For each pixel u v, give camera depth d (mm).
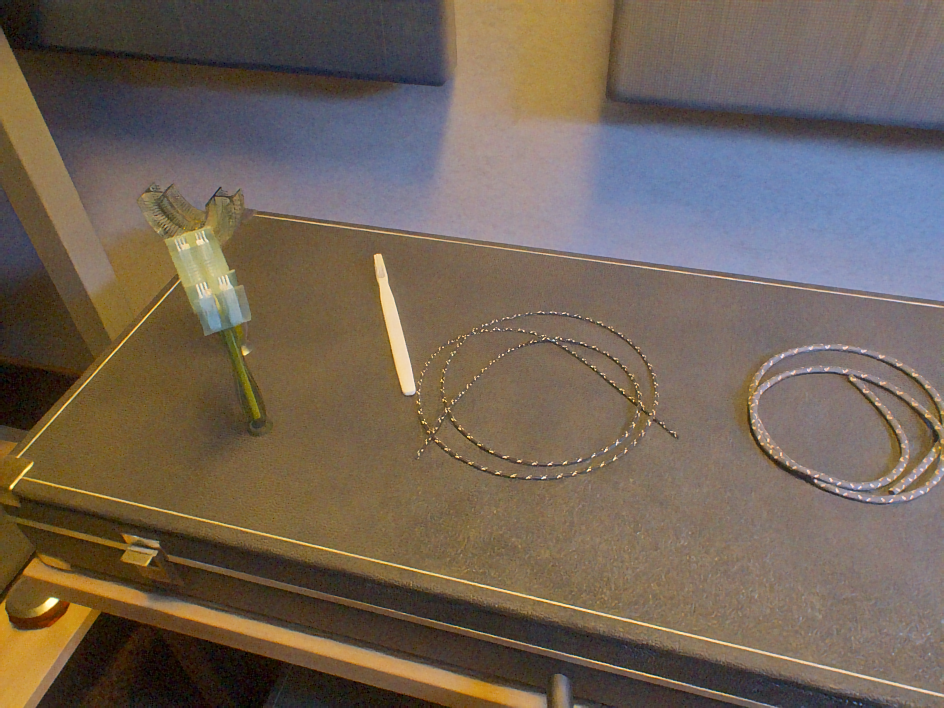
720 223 713
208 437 574
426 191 780
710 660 438
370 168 779
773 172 665
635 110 661
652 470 537
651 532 500
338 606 527
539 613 460
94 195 917
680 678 461
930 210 650
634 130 673
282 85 740
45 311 1112
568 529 503
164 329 670
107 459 561
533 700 539
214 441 571
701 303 672
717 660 437
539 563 485
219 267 513
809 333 639
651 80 588
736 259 735
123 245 965
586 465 543
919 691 419
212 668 826
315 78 725
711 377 604
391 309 671
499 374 614
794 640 443
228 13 647
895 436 553
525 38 644
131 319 882
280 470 548
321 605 533
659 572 478
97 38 701
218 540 508
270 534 508
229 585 554
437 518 513
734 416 573
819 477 517
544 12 625
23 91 688
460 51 667
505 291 694
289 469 549
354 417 584
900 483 516
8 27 720
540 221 767
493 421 577
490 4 632
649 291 687
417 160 757
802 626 449
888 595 462
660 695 485
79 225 780
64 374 1191
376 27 619
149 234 938
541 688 531
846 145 632
